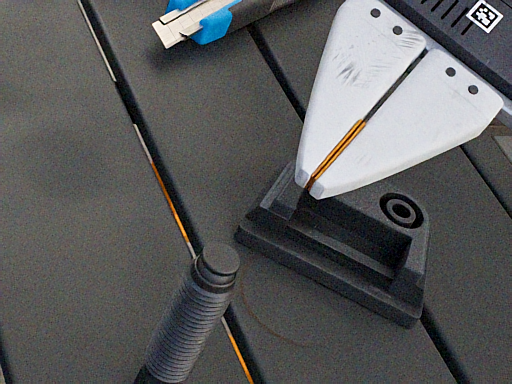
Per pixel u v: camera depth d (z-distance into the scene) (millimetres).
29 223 430
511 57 414
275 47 601
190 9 571
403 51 410
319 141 390
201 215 473
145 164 484
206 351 416
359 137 394
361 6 415
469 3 421
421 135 397
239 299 444
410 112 400
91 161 472
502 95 416
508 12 422
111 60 541
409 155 394
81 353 392
